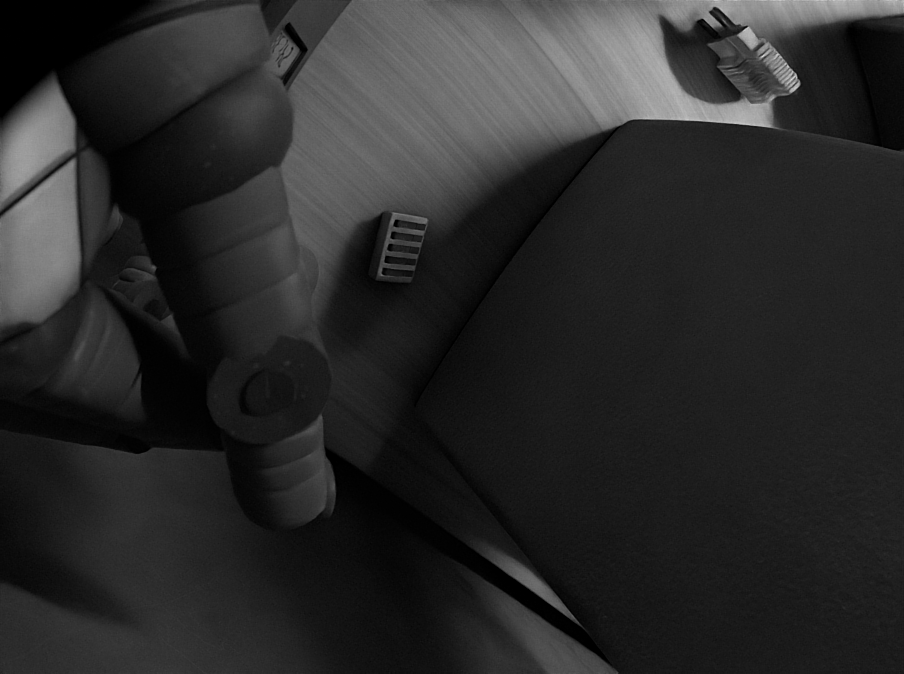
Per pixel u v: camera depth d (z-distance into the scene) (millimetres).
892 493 128
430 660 244
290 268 53
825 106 249
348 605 219
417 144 199
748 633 150
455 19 150
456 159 213
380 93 170
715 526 161
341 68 151
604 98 213
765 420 153
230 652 139
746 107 239
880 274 130
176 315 53
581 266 215
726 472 160
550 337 221
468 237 248
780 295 152
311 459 78
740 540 155
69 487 118
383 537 318
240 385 61
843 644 133
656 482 176
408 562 321
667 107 227
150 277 85
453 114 193
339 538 262
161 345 58
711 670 156
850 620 132
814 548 140
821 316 143
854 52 214
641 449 182
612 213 208
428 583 322
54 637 89
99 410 53
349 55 146
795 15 185
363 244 226
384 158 197
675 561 168
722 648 155
